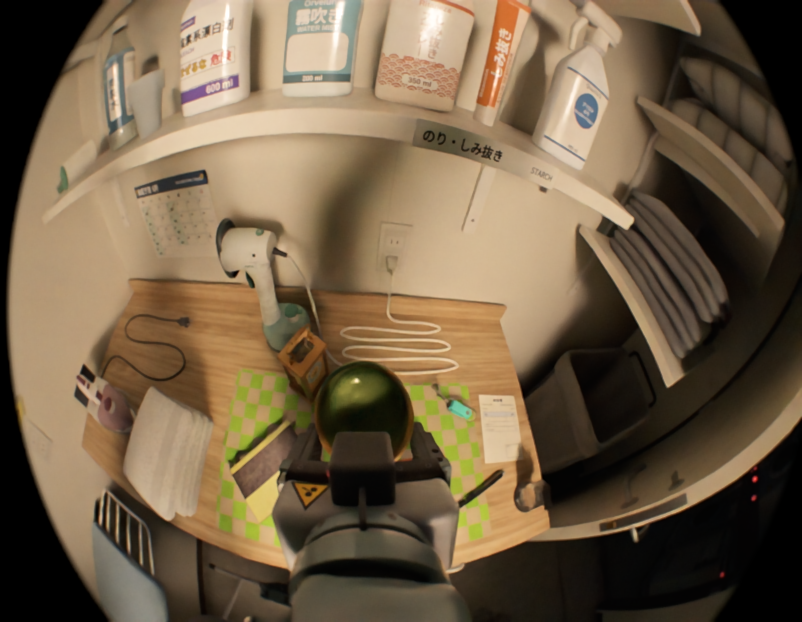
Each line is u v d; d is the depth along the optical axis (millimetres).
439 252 548
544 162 184
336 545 60
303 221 455
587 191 204
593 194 206
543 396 993
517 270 605
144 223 336
